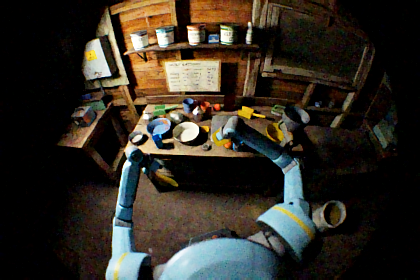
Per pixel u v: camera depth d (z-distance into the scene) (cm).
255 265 23.2
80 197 166.9
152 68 130.6
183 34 106.8
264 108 139.4
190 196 173.6
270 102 138.0
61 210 149.5
